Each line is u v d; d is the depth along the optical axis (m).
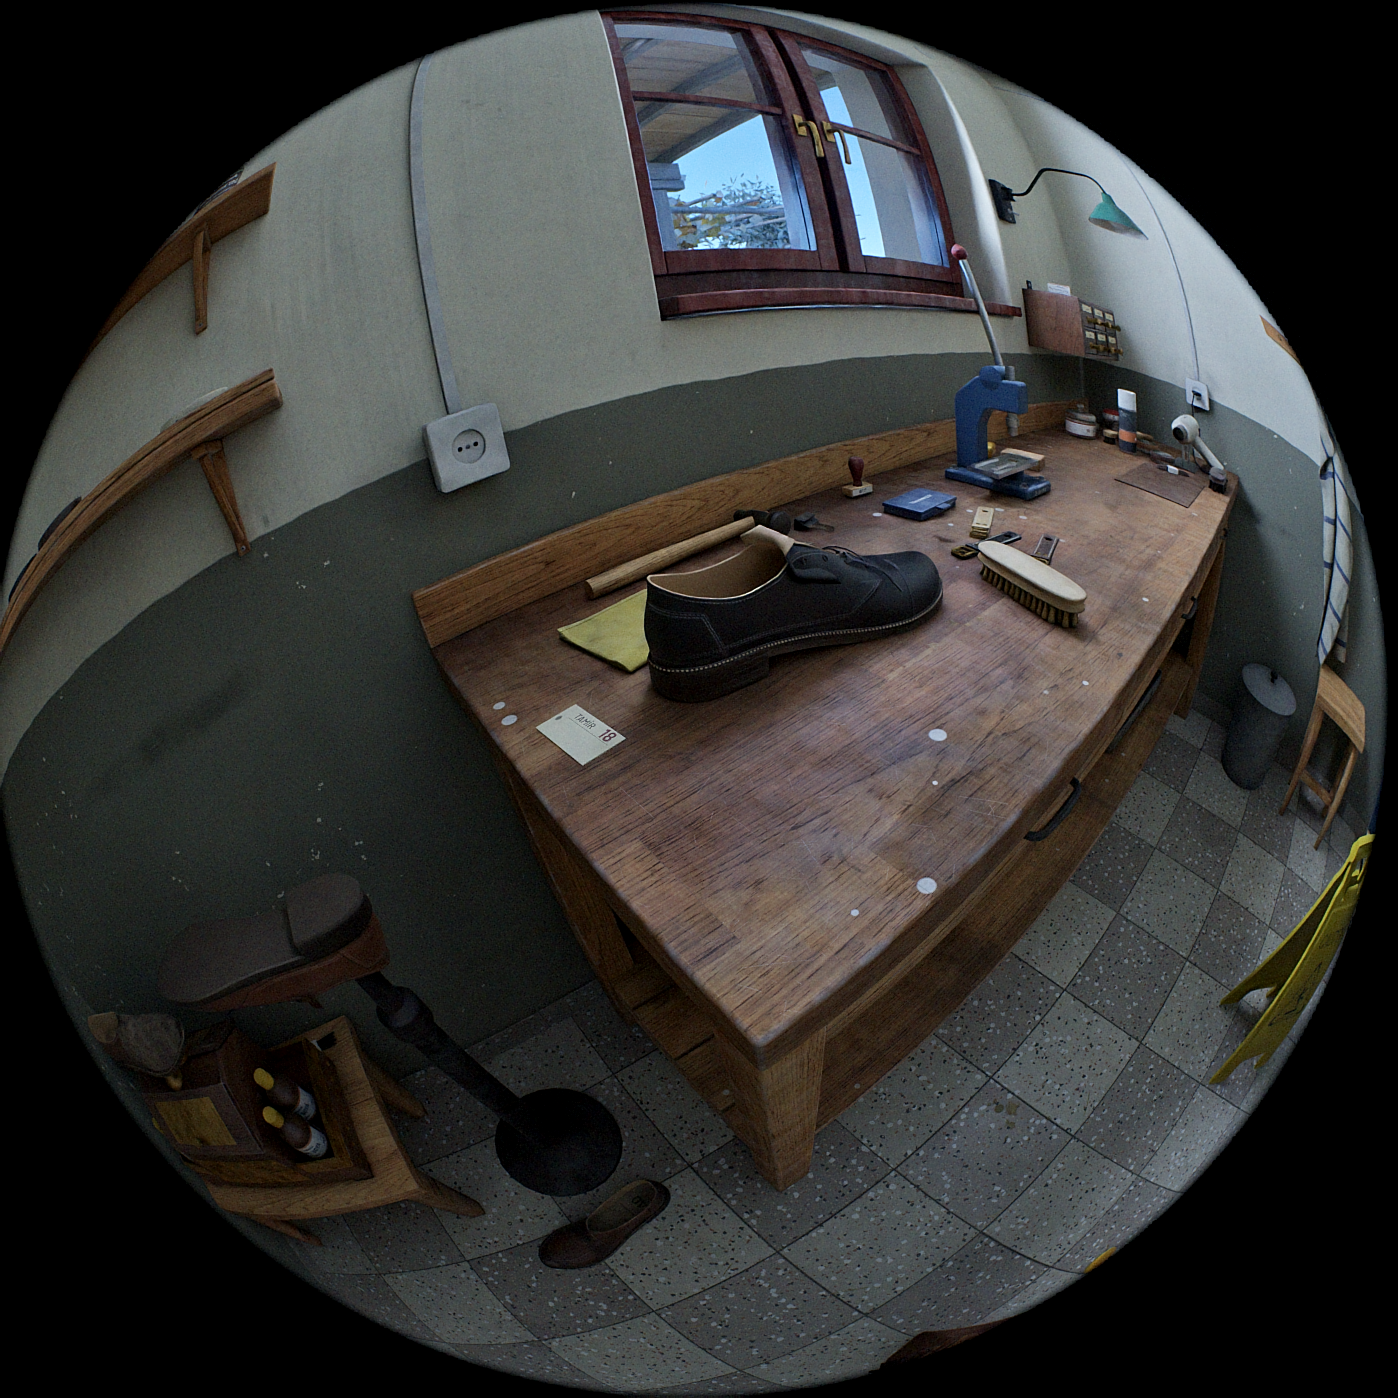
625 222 0.609
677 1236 0.727
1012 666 0.502
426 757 0.775
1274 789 1.153
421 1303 0.498
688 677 0.513
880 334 0.920
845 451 0.944
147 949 0.555
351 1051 0.755
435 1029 0.618
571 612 0.709
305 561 0.585
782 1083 0.432
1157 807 1.287
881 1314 0.483
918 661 0.530
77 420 0.265
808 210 0.851
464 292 0.553
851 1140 0.850
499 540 0.721
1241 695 1.185
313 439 0.533
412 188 0.429
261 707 0.609
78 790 0.436
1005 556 0.601
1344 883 0.344
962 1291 0.470
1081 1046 0.861
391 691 0.712
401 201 0.439
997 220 0.960
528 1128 0.791
